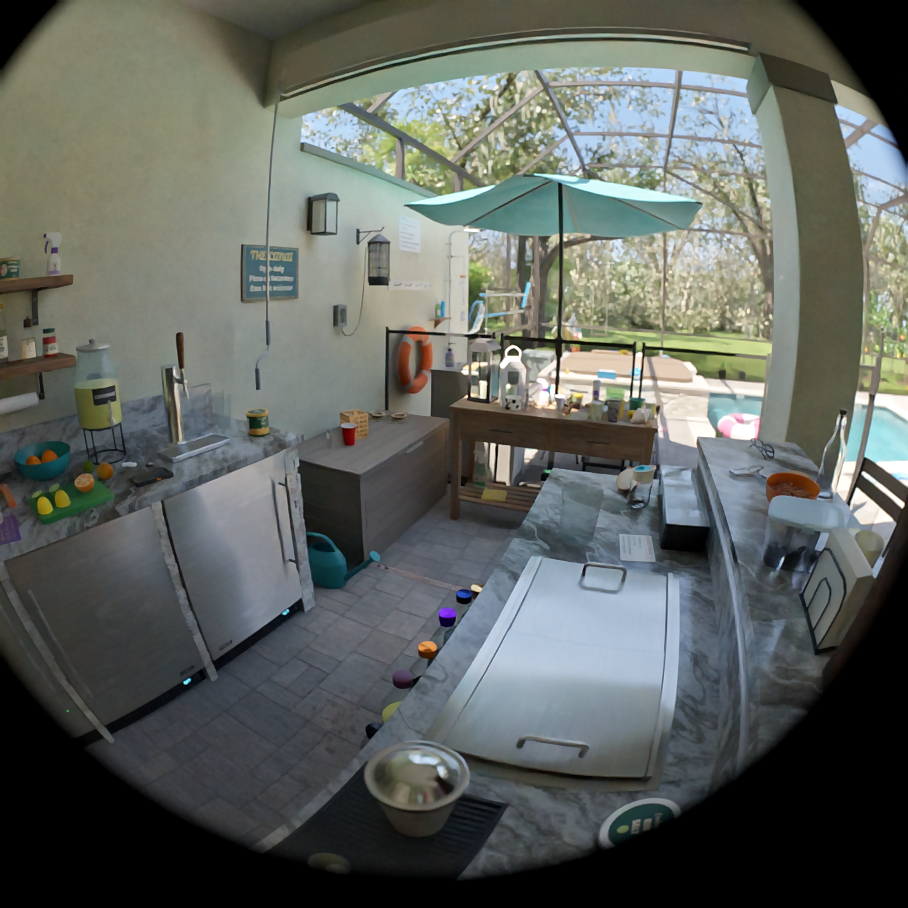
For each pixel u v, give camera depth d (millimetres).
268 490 1678
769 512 571
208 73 1745
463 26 1508
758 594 488
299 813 288
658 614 677
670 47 1265
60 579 813
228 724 1105
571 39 1419
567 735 426
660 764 327
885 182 3226
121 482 1201
